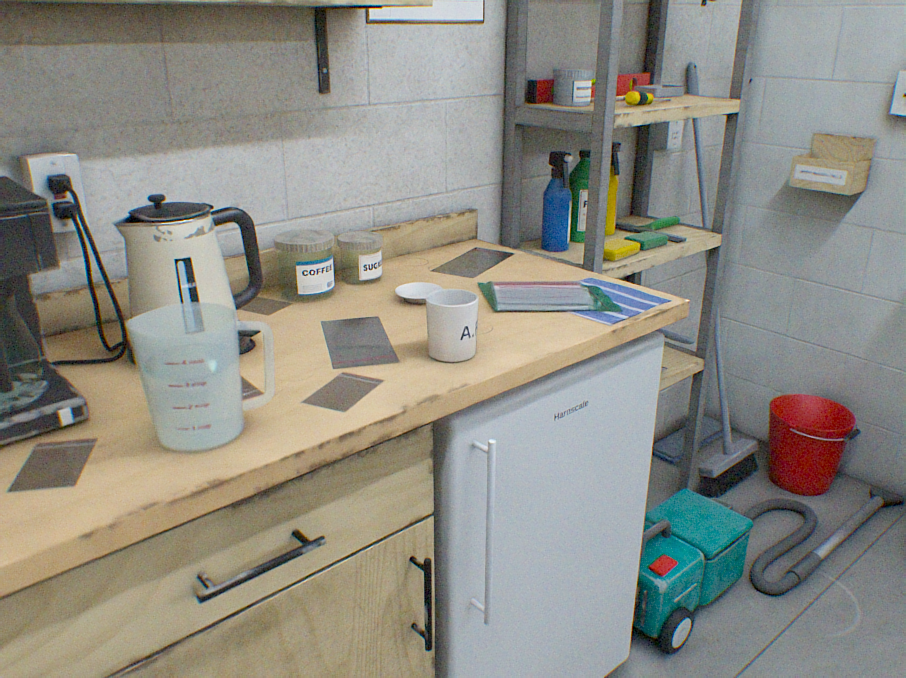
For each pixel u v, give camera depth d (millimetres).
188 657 949
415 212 1722
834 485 2497
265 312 1372
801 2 2296
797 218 2466
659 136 2213
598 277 1567
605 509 1497
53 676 836
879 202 2271
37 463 904
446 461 1166
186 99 1319
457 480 1177
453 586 1249
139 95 1267
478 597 1301
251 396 1066
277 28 1389
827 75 2292
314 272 1400
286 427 986
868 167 2255
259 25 1366
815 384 2559
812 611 1963
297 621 1053
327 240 1398
